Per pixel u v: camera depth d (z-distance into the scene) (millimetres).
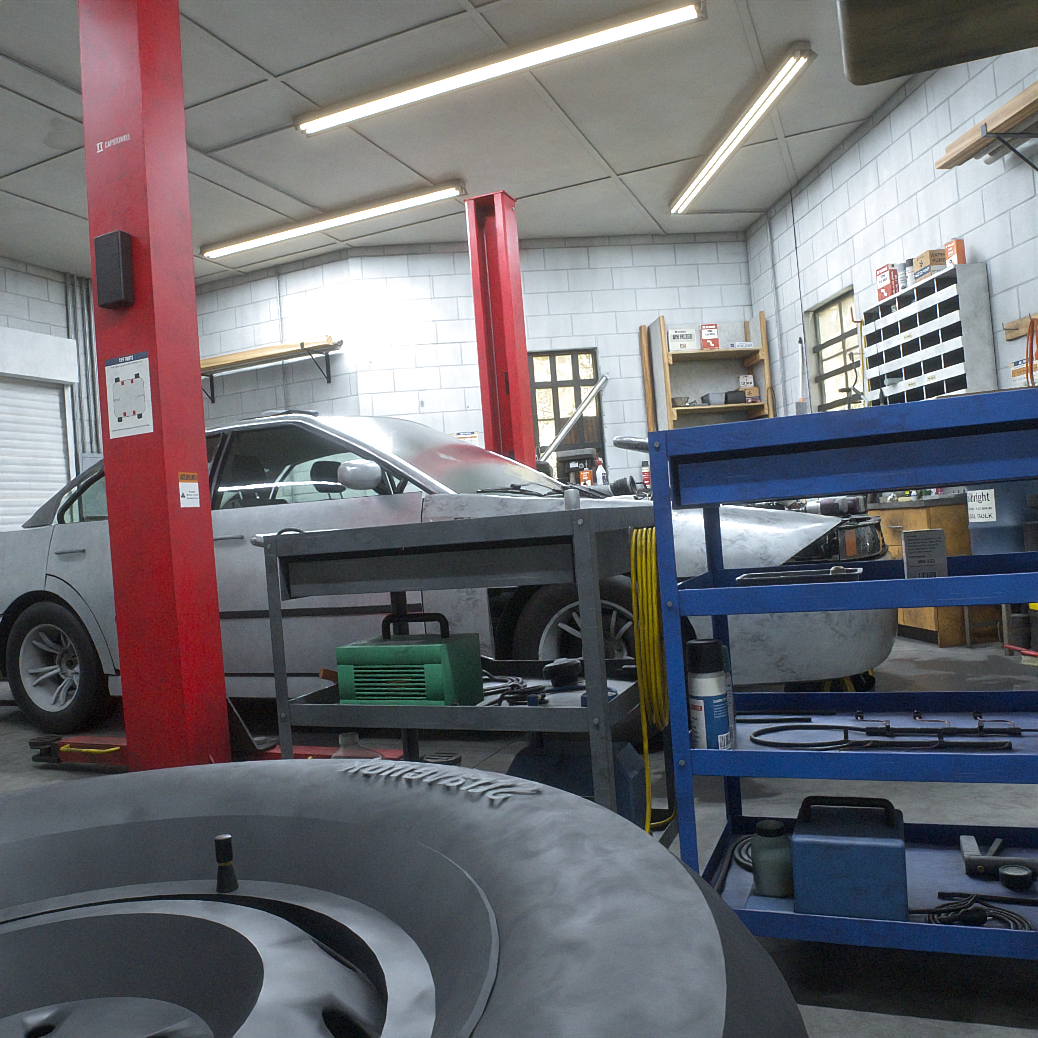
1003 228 4511
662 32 4513
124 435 2876
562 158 6039
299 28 4212
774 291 7377
